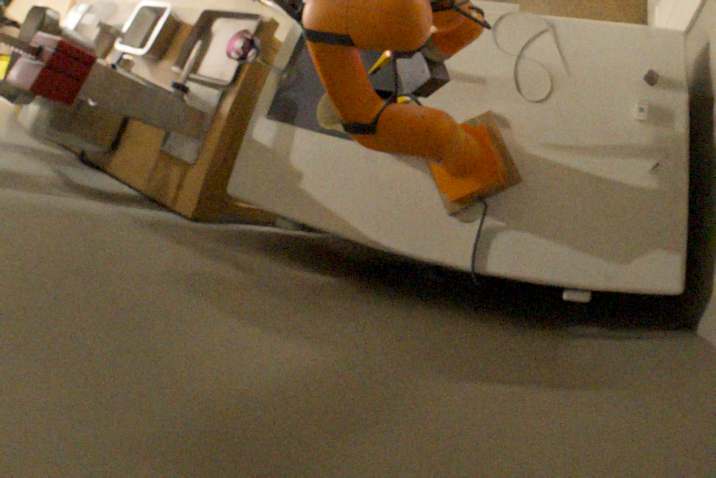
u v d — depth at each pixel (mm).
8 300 135
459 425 247
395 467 171
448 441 219
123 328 188
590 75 839
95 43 651
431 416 252
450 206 689
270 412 183
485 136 756
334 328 396
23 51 340
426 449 201
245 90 821
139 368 157
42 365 109
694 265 750
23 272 172
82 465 75
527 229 679
